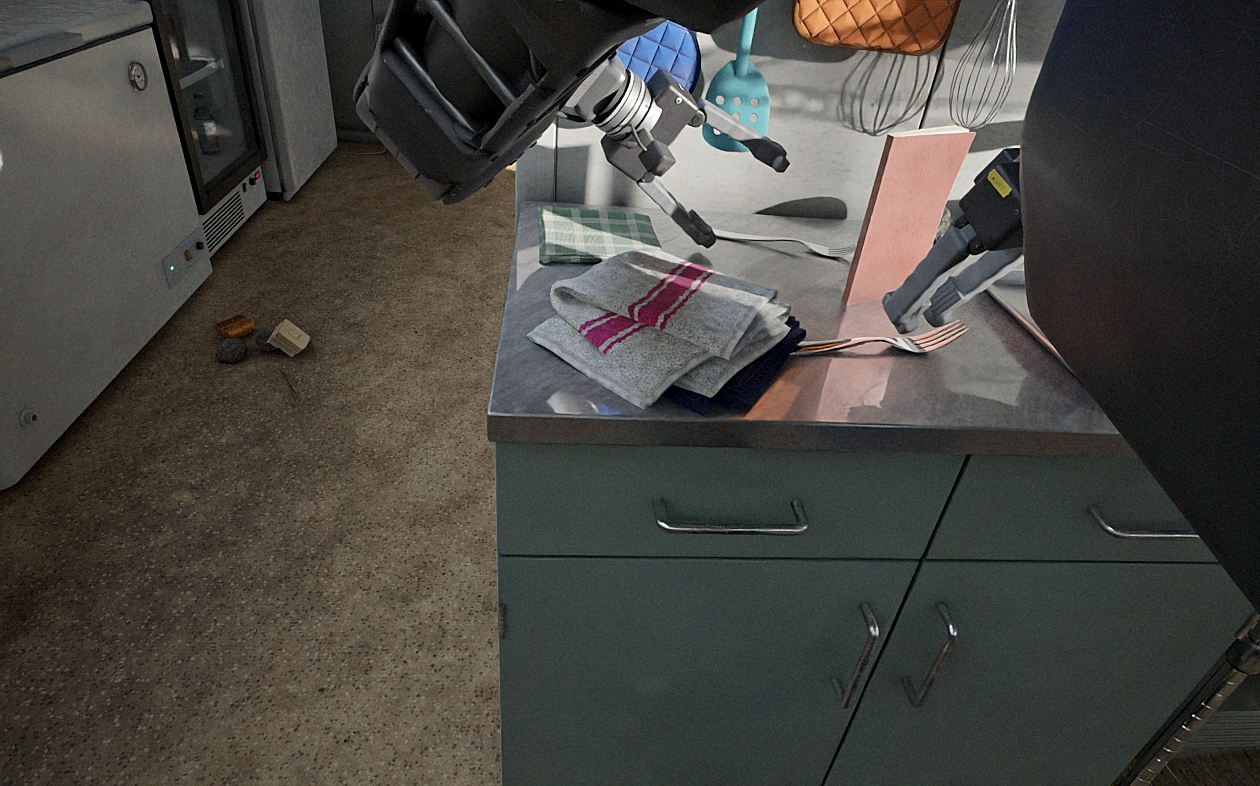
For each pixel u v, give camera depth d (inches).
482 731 49.83
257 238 110.35
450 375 84.75
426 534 64.16
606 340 24.20
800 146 37.75
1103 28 7.05
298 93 120.07
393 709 50.58
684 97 28.50
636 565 27.76
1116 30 6.83
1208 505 6.35
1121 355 7.35
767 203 39.36
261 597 57.25
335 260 106.54
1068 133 7.48
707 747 35.23
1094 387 8.42
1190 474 6.53
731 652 31.17
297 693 50.94
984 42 33.11
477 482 70.22
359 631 55.48
